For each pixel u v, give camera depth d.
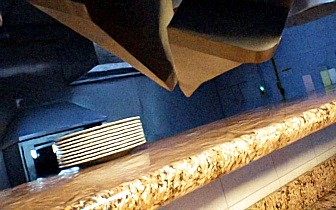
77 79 4.283
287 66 4.778
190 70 0.115
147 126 4.847
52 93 4.134
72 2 0.095
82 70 3.879
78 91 4.337
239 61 0.089
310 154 1.036
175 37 0.091
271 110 0.884
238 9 0.092
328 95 0.846
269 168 0.905
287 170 0.950
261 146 0.461
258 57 0.086
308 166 1.015
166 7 0.141
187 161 0.378
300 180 0.937
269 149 0.483
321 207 0.910
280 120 0.523
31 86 4.003
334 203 0.912
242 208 0.812
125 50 0.119
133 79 4.882
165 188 0.351
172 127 5.116
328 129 1.133
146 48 0.132
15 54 3.974
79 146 0.723
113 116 4.555
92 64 3.672
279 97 4.957
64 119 3.364
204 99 5.661
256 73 5.194
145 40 0.130
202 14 0.091
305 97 1.100
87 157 0.707
